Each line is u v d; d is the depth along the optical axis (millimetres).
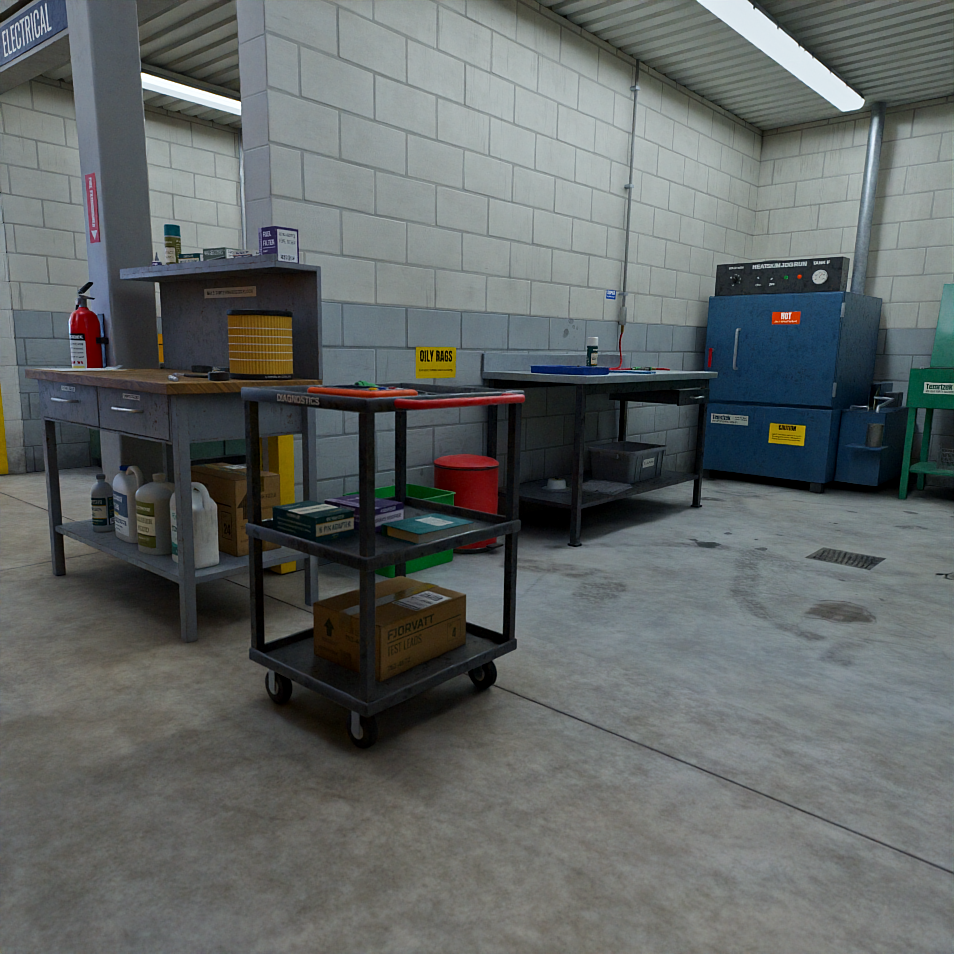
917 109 5906
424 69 3702
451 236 3979
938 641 2823
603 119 4864
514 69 4181
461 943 1356
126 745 1990
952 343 5766
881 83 5498
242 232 6982
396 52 3563
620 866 1561
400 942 1356
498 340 4365
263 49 3084
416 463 3993
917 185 5954
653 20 4470
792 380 5703
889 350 6195
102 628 2784
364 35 3418
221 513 2949
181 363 3571
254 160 3212
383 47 3504
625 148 5096
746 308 5867
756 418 5922
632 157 5093
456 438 4202
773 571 3657
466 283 4108
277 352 2794
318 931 1378
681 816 1730
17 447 5859
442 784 1831
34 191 5742
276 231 2765
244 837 1630
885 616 3072
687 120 5663
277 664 2114
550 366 4058
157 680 2366
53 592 3169
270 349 2780
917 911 1469
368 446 1776
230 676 2399
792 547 4112
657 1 4254
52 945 1348
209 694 2276
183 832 1645
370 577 1833
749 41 4762
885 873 1569
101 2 3387
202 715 2150
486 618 2943
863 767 1957
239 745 1994
